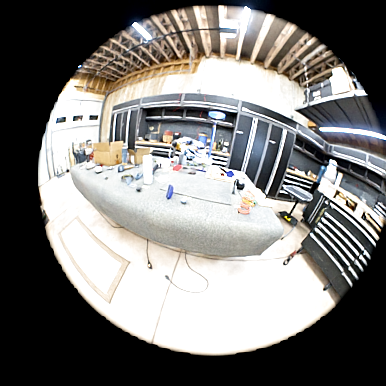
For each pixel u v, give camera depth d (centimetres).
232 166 232.5
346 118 51.0
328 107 74.3
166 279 57.8
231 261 90.3
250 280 67.3
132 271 50.3
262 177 236.2
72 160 127.1
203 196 64.4
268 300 41.2
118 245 67.1
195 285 59.4
